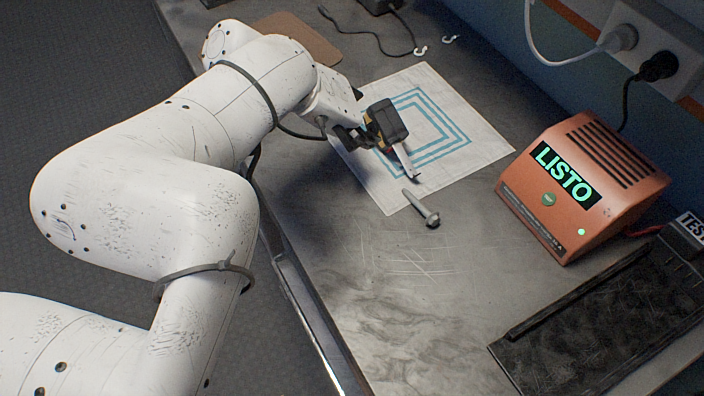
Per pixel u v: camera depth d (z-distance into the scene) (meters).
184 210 0.272
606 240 0.746
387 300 0.693
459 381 0.628
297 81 0.460
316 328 1.302
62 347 0.255
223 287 0.282
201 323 0.267
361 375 0.637
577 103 0.885
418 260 0.730
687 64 0.625
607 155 0.689
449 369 0.637
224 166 0.398
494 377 0.630
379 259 0.731
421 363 0.642
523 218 0.757
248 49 0.437
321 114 0.654
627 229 0.728
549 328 0.661
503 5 0.949
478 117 0.898
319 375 1.500
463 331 0.666
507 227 0.762
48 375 0.245
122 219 0.273
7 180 1.951
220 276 0.277
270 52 0.448
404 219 0.772
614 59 0.774
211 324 0.276
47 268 1.720
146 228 0.272
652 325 0.661
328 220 0.772
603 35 0.722
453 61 0.991
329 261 0.730
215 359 0.297
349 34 1.045
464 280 0.710
